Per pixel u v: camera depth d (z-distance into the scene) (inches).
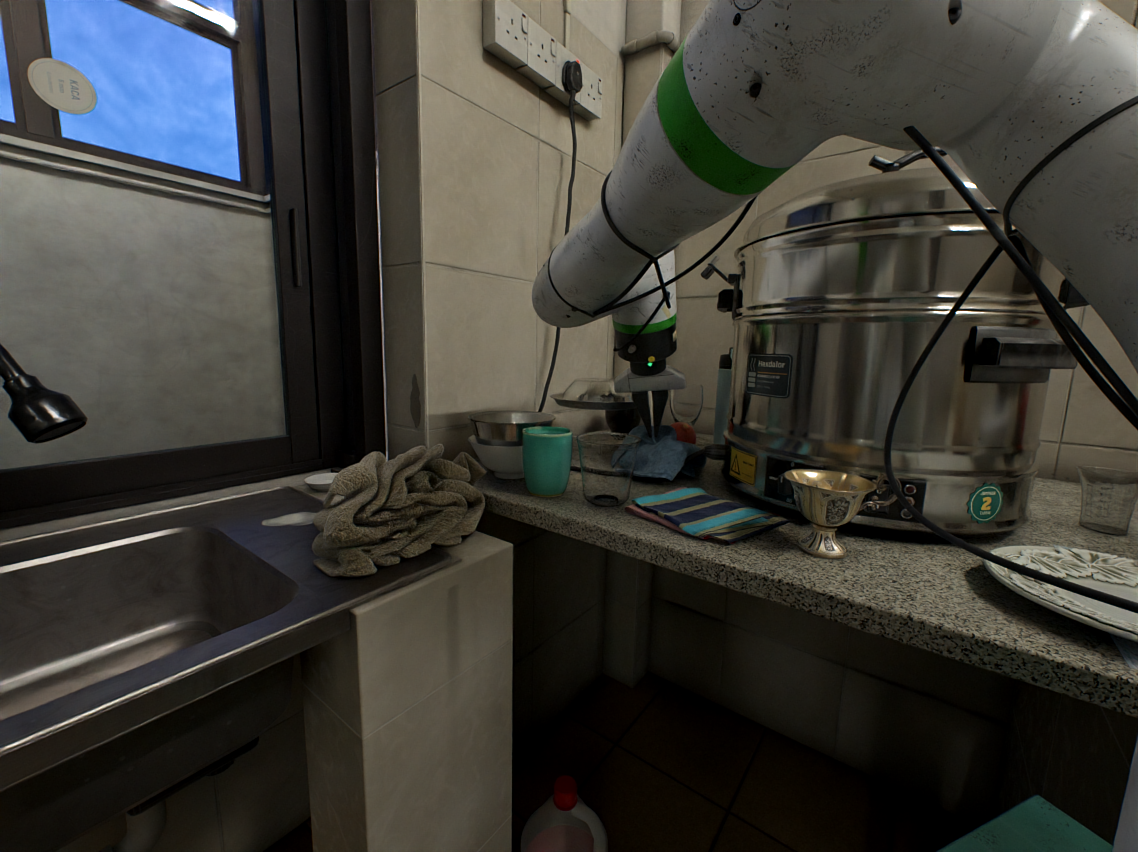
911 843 39.81
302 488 36.15
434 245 33.52
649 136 14.83
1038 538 24.26
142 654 25.58
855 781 45.46
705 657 55.25
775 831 40.54
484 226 36.92
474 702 25.78
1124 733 20.41
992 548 22.86
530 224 40.92
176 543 27.56
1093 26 11.80
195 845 34.07
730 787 44.53
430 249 33.30
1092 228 11.43
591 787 44.20
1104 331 33.85
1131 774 6.75
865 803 43.26
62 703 14.27
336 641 21.02
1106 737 22.01
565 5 41.10
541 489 28.70
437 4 31.71
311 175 35.48
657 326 29.04
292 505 31.90
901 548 22.61
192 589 27.93
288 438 36.42
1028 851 11.60
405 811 22.79
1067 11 11.82
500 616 26.71
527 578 45.79
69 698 14.48
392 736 21.72
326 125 35.94
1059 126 11.76
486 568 25.41
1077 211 11.64
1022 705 36.47
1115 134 11.02
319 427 38.09
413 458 24.86
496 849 28.68
